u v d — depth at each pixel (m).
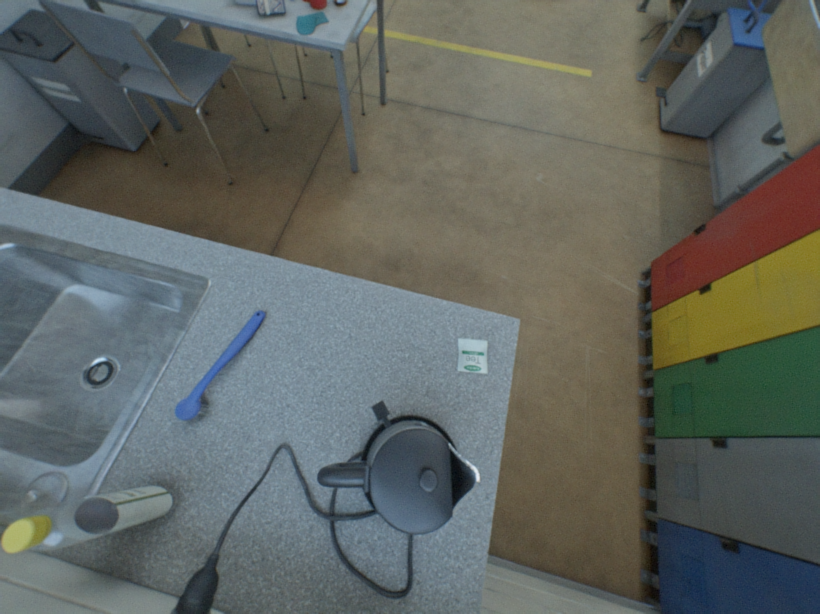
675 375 1.387
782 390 0.983
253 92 2.275
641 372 1.622
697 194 2.059
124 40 1.339
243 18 1.374
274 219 1.891
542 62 2.496
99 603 0.472
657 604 1.235
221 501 0.579
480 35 2.597
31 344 0.842
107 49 1.418
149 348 0.847
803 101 1.272
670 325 1.493
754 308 1.129
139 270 0.739
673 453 1.300
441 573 0.551
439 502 0.395
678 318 1.455
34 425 0.767
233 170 2.015
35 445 0.651
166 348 0.675
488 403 0.656
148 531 0.560
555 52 2.546
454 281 1.778
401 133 2.177
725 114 2.064
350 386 0.660
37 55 1.543
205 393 0.646
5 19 1.615
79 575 0.519
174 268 0.746
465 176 2.057
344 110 1.658
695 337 1.336
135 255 0.755
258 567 0.546
